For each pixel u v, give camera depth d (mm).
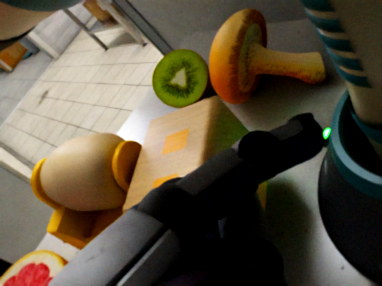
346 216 162
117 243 86
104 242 87
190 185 97
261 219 102
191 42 417
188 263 86
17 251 1282
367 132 137
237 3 426
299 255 194
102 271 81
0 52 6051
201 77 314
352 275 171
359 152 157
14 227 1265
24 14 111
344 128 163
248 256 87
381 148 143
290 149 107
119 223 92
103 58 3355
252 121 279
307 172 222
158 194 95
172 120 206
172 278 83
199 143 180
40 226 1320
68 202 210
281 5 389
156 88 327
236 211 107
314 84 261
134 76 2697
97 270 81
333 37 111
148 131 215
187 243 93
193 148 180
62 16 4374
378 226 145
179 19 524
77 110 3004
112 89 2807
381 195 136
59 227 225
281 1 384
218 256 87
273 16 412
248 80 276
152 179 186
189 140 186
